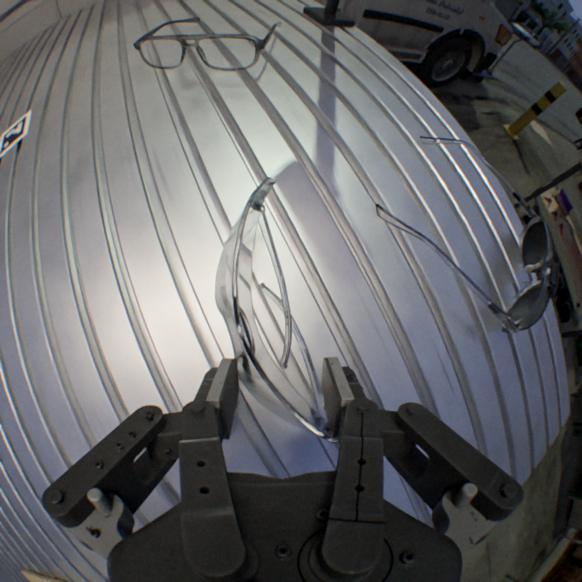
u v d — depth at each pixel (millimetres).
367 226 184
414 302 178
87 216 157
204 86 209
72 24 218
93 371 139
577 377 1279
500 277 197
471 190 214
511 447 171
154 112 182
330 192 187
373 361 166
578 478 1108
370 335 169
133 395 141
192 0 245
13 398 123
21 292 137
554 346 198
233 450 143
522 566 808
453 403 168
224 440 144
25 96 170
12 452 107
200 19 228
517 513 973
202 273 162
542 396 190
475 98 1698
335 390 101
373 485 50
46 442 119
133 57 197
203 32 218
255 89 209
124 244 158
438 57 1151
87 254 153
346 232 191
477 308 186
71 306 144
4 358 124
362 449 63
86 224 156
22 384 124
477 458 55
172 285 158
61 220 154
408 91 233
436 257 189
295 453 148
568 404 189
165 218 178
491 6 569
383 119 213
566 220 1220
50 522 96
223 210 173
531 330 196
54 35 207
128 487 57
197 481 51
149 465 75
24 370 127
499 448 166
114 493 55
